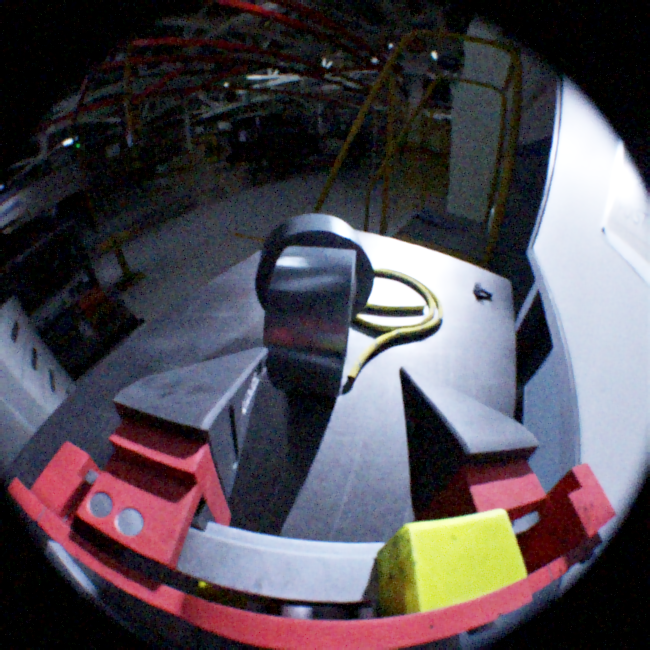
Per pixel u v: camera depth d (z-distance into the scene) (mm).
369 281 238
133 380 222
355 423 197
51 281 2052
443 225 985
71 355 1272
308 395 218
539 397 264
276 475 165
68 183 5010
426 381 88
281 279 153
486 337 266
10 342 386
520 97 338
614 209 79
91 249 3338
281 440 186
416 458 71
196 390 58
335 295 146
